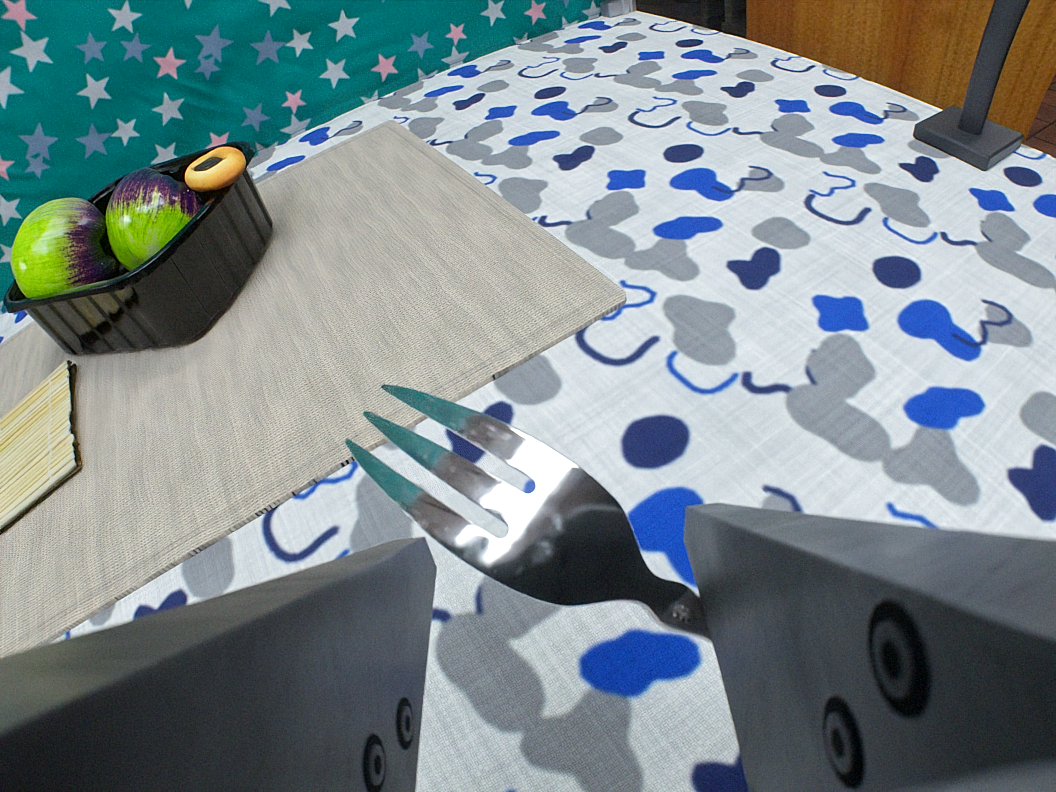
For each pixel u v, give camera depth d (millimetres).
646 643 186
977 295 250
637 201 347
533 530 102
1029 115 640
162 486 268
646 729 168
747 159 359
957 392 219
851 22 684
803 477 212
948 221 288
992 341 231
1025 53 591
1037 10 556
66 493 280
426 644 103
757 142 371
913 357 235
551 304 296
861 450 213
